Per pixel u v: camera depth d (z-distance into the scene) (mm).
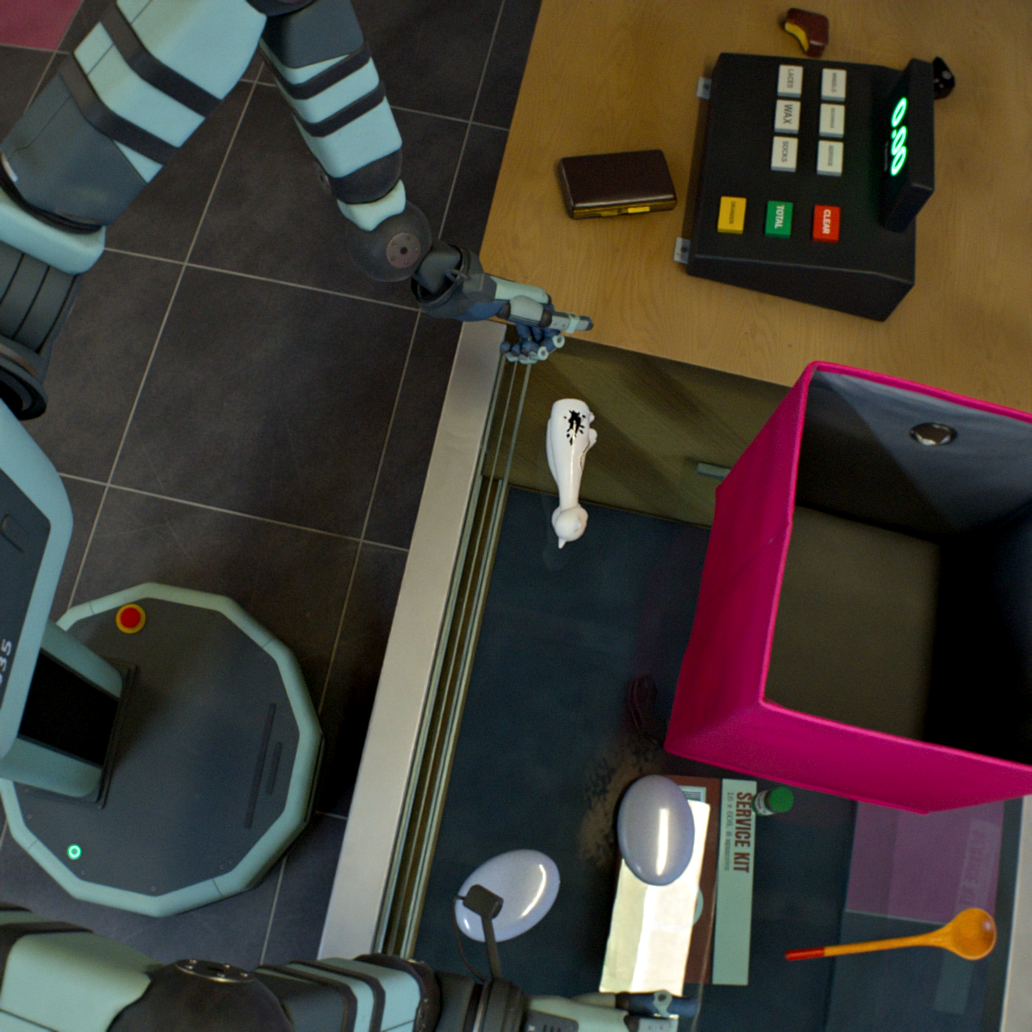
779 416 852
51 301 688
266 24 673
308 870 1794
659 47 1254
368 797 935
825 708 987
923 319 1155
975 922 933
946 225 1204
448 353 2147
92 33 630
